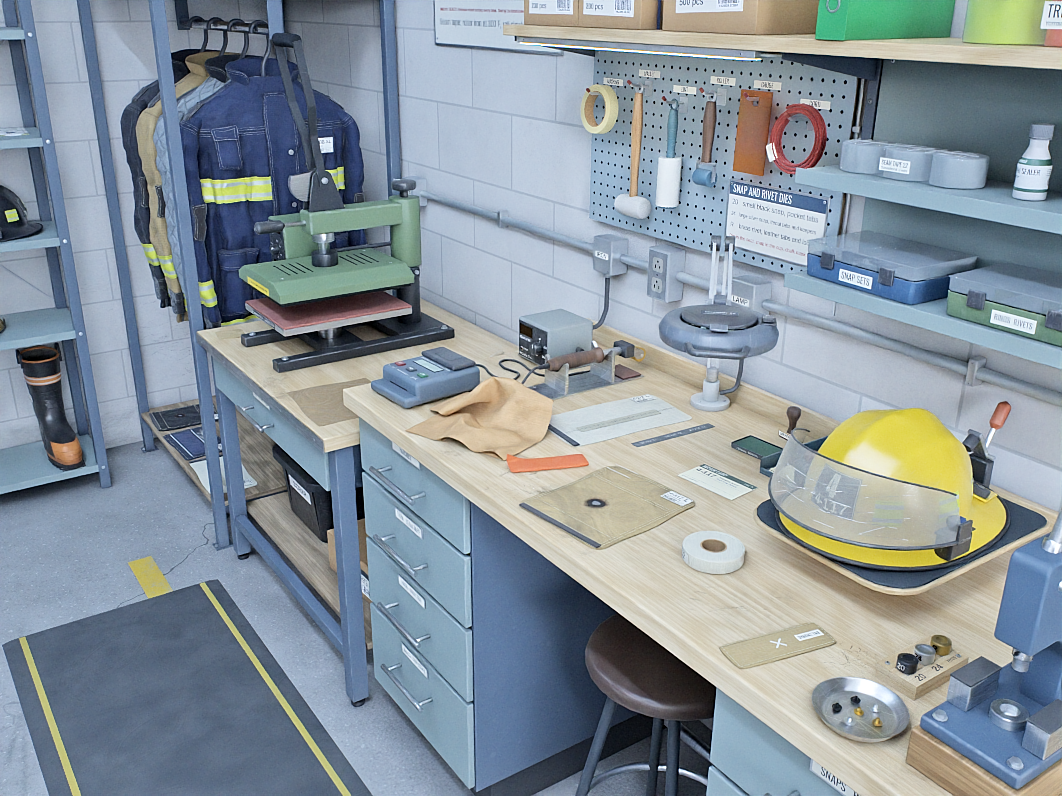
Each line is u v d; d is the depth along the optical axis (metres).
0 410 3.771
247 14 3.828
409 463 2.075
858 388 1.908
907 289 1.558
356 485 2.419
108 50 3.596
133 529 3.440
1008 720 1.096
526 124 2.640
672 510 1.697
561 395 2.188
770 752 1.310
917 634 1.380
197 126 2.961
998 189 1.509
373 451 2.224
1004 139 1.560
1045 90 1.492
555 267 2.664
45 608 2.994
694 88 2.071
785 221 1.939
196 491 3.706
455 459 1.891
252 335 2.855
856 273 1.635
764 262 2.009
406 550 2.183
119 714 2.547
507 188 2.779
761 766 1.331
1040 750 1.056
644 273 2.364
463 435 1.938
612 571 1.526
